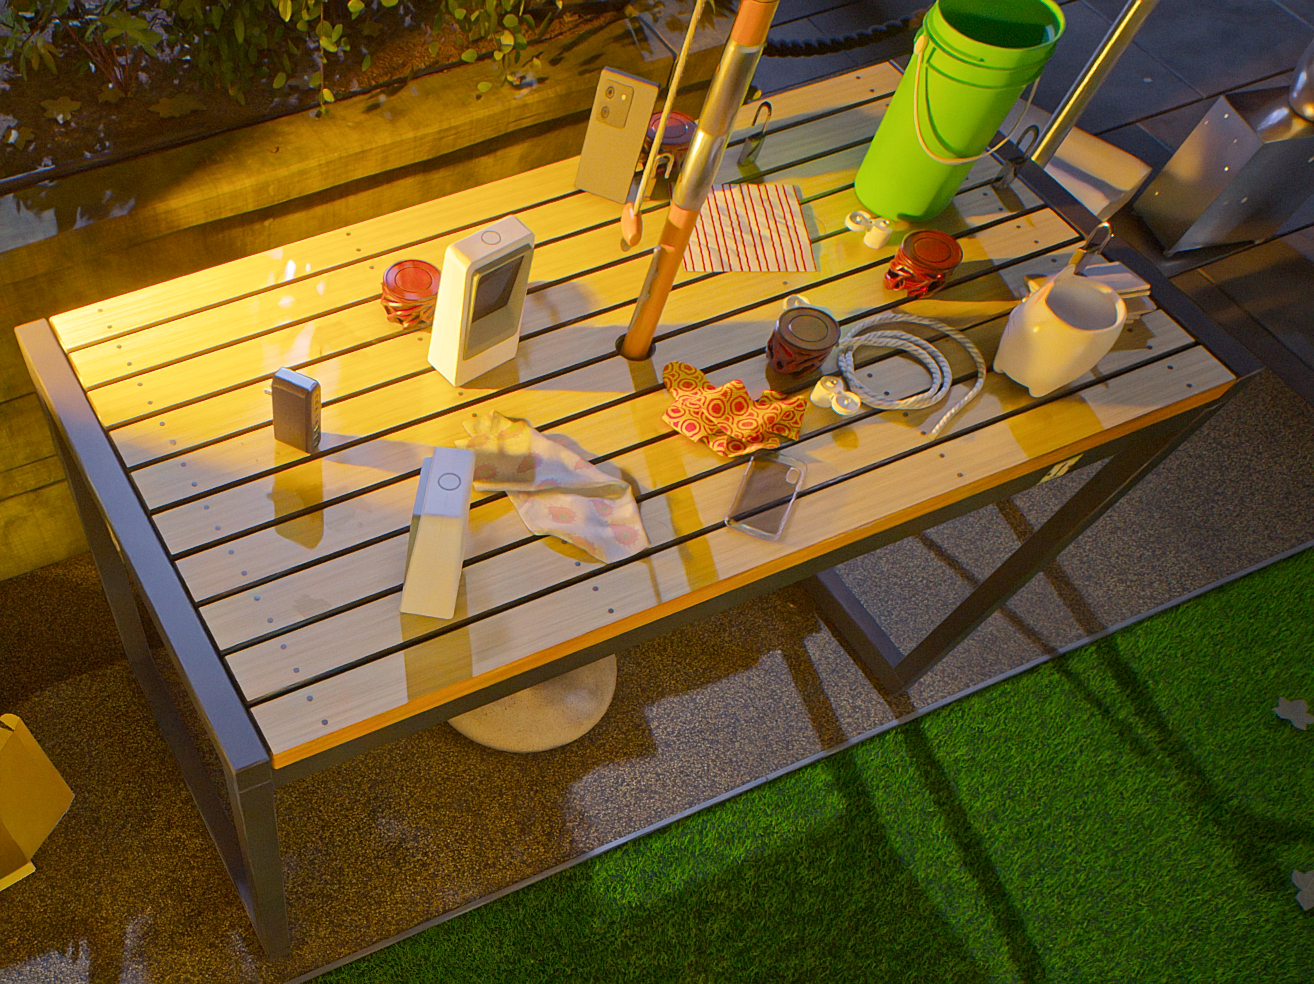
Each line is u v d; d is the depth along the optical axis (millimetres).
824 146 1310
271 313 1197
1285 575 1983
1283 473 2069
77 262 1431
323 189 1488
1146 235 2345
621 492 1085
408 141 1476
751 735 1839
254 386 1153
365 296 1207
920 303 1200
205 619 1030
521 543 1070
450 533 900
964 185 1280
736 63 871
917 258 1159
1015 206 1264
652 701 1867
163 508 1088
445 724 1851
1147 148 2463
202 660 1011
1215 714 1863
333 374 1159
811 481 1096
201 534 1071
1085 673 1897
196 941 1693
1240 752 1830
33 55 1501
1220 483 2059
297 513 1085
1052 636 1918
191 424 1131
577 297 1206
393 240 1245
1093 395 1142
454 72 1522
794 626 1930
